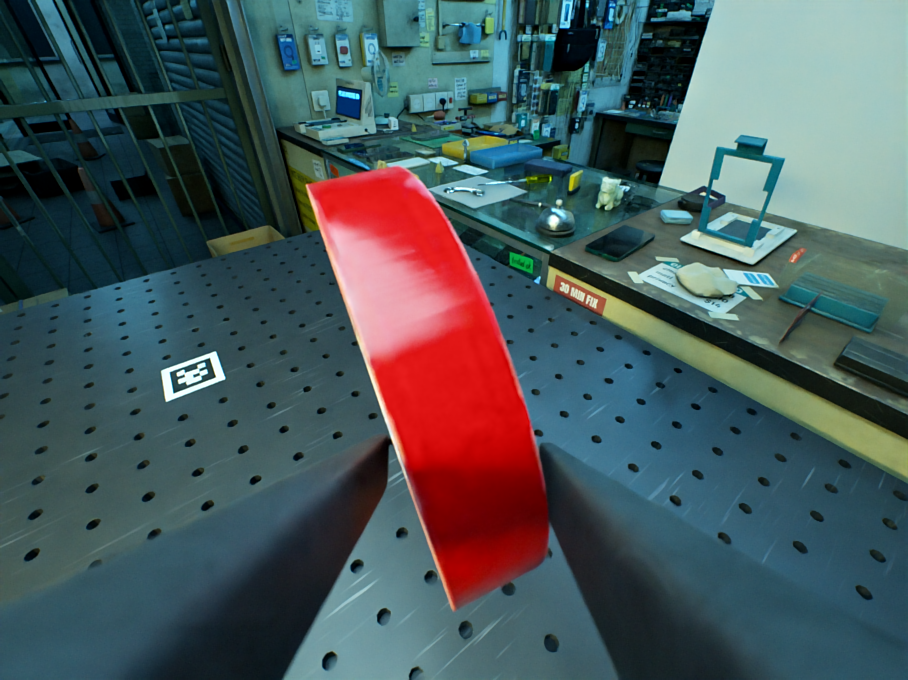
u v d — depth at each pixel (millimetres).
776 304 604
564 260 736
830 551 366
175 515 397
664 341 643
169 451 459
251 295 736
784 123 970
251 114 1735
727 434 476
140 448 462
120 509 402
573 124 3006
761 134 1015
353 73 1914
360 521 74
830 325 560
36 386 545
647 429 483
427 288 75
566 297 776
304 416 501
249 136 1818
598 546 54
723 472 434
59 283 1632
